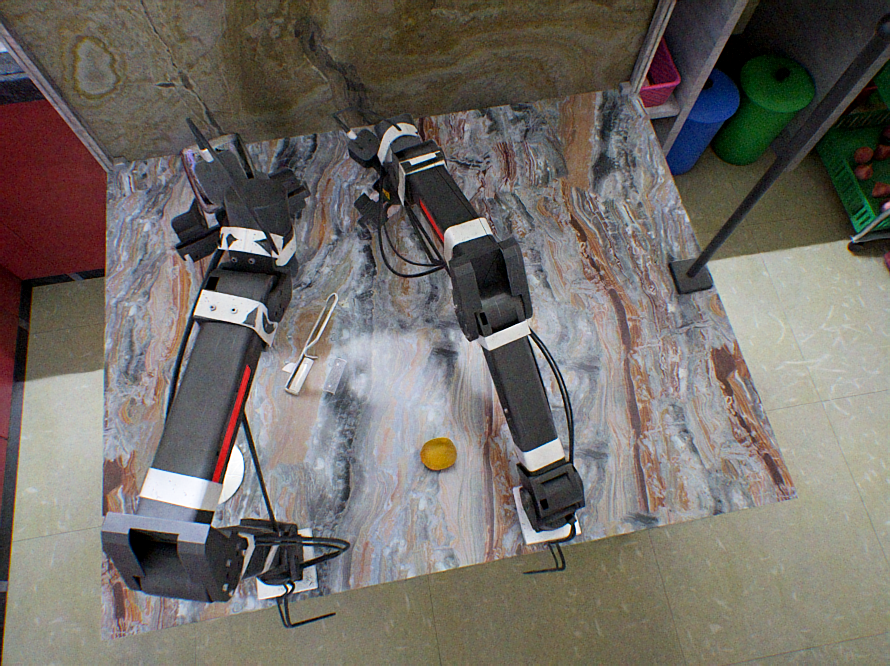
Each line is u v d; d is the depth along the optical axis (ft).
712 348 3.466
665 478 3.197
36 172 4.837
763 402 6.031
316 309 3.544
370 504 3.140
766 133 6.517
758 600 5.367
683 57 5.521
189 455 1.744
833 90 2.252
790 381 6.113
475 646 5.222
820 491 5.716
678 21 5.510
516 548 3.065
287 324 3.508
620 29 3.692
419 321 3.519
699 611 5.332
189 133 3.800
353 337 3.480
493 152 3.961
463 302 2.429
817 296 6.462
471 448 3.250
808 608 5.345
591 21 3.595
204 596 1.780
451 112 4.070
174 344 3.459
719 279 6.530
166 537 1.738
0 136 4.447
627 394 3.364
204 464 1.734
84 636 5.236
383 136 3.065
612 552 5.508
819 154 6.801
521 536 3.086
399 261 3.662
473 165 3.922
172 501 1.679
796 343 6.264
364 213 3.414
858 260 6.624
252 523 2.599
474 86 3.894
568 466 2.686
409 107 3.954
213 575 1.704
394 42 3.465
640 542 5.541
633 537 5.556
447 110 4.045
